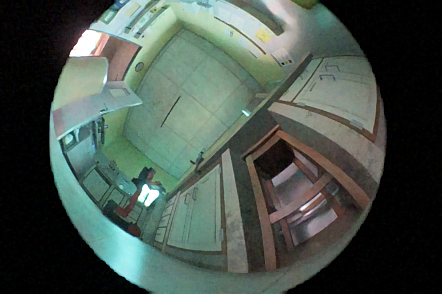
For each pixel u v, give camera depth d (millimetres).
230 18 681
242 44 1224
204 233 341
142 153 3261
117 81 1260
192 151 3217
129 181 2112
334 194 189
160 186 1613
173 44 1815
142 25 581
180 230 475
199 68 2199
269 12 297
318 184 164
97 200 648
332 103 206
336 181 114
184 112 2691
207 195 582
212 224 363
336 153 169
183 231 444
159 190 1874
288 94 543
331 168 148
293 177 636
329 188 299
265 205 265
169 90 2413
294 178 621
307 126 305
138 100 1648
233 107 2649
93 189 702
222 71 2244
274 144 473
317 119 266
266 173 624
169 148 3176
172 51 1918
